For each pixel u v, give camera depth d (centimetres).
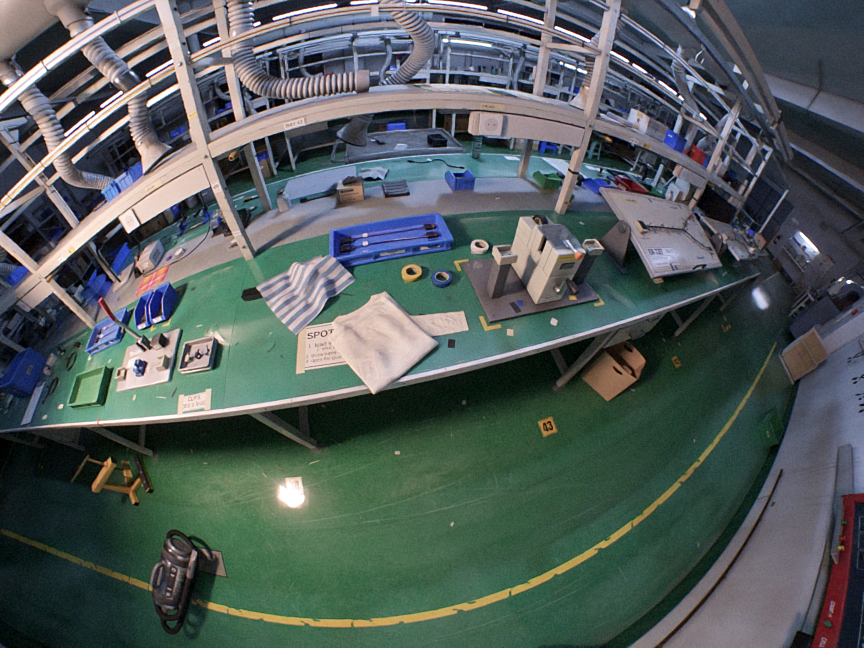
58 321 66.5
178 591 45.1
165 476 97.1
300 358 67.6
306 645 56.7
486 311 77.0
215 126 257.4
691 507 94.5
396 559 96.4
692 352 165.9
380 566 93.6
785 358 149.4
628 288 88.3
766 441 100.8
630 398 145.0
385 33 193.3
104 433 61.4
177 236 107.3
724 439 117.4
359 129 103.0
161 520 78.0
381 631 70.1
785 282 327.9
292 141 433.4
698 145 116.5
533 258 74.3
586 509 108.4
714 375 152.0
